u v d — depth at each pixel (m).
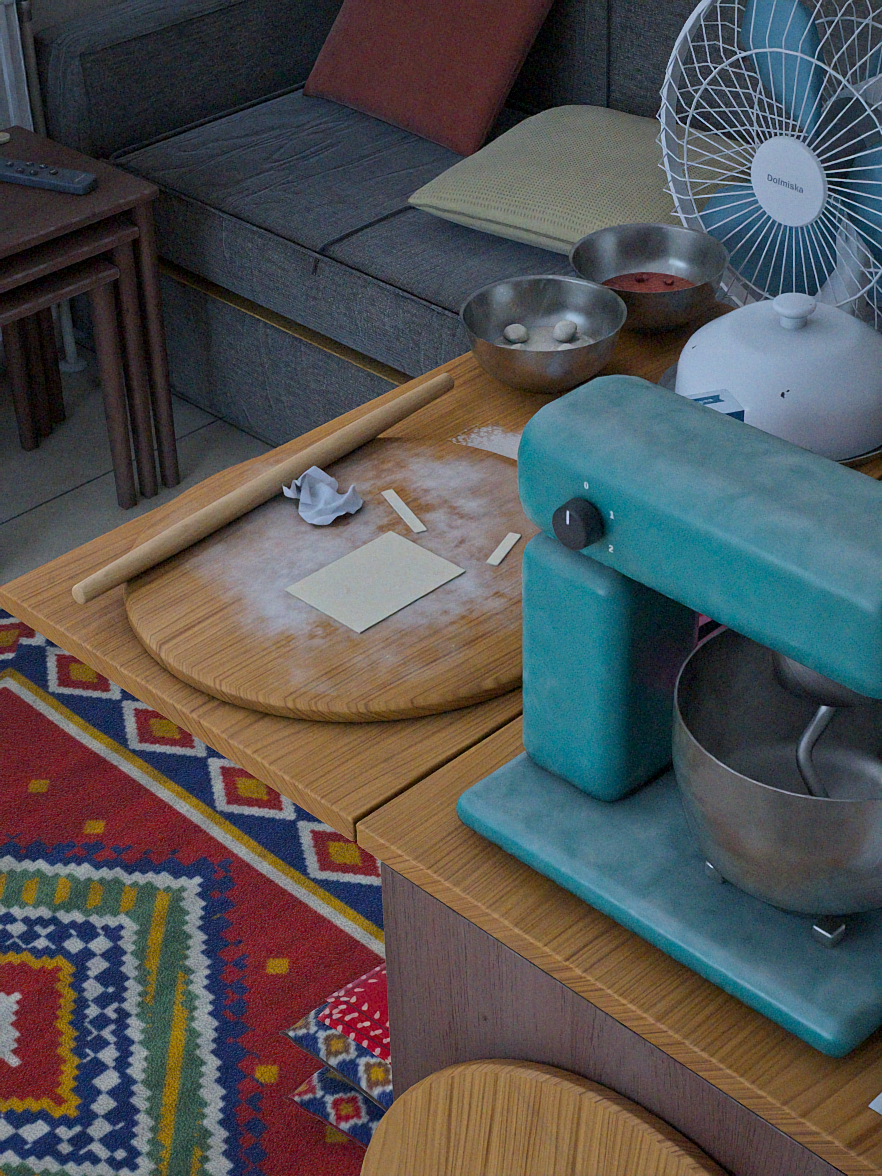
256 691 1.617
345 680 1.625
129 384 3.280
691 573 1.282
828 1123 1.276
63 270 3.133
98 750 2.854
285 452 1.914
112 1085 2.361
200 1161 2.270
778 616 1.243
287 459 1.904
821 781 1.319
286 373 3.310
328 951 2.528
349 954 2.523
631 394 1.360
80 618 1.737
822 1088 1.299
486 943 1.454
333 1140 2.289
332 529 1.804
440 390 1.975
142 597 1.727
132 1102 2.340
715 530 1.259
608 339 1.979
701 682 1.396
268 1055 2.393
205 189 3.330
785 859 1.283
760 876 1.308
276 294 3.234
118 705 2.935
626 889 1.400
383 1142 1.595
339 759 1.574
